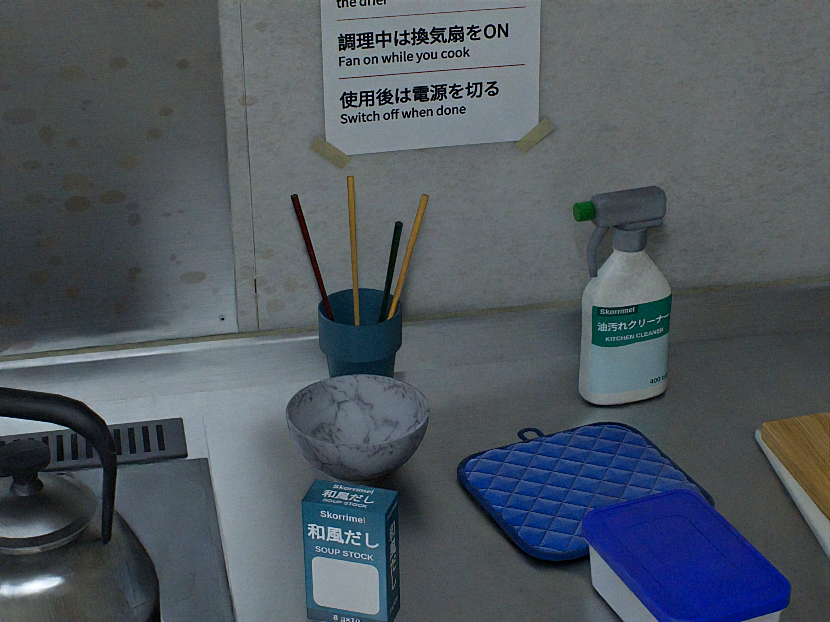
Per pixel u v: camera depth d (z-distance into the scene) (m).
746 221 1.915
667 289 1.794
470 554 1.604
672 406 1.825
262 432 1.791
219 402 1.844
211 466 1.737
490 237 1.869
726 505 1.667
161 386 1.851
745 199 1.903
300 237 1.830
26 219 1.767
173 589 1.558
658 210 1.756
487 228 1.864
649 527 1.519
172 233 1.801
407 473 1.722
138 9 1.695
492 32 1.767
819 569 1.578
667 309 1.801
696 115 1.850
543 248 1.886
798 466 1.668
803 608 1.529
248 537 1.632
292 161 1.792
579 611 1.530
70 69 1.709
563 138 1.834
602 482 1.683
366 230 1.840
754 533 1.627
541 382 1.871
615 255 1.775
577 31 1.786
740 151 1.877
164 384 1.851
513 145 1.828
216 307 1.846
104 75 1.717
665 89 1.831
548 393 1.851
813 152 1.893
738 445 1.758
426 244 1.859
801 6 1.817
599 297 1.775
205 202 1.793
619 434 1.757
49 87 1.713
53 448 1.755
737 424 1.793
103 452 1.384
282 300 1.858
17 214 1.763
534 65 1.789
